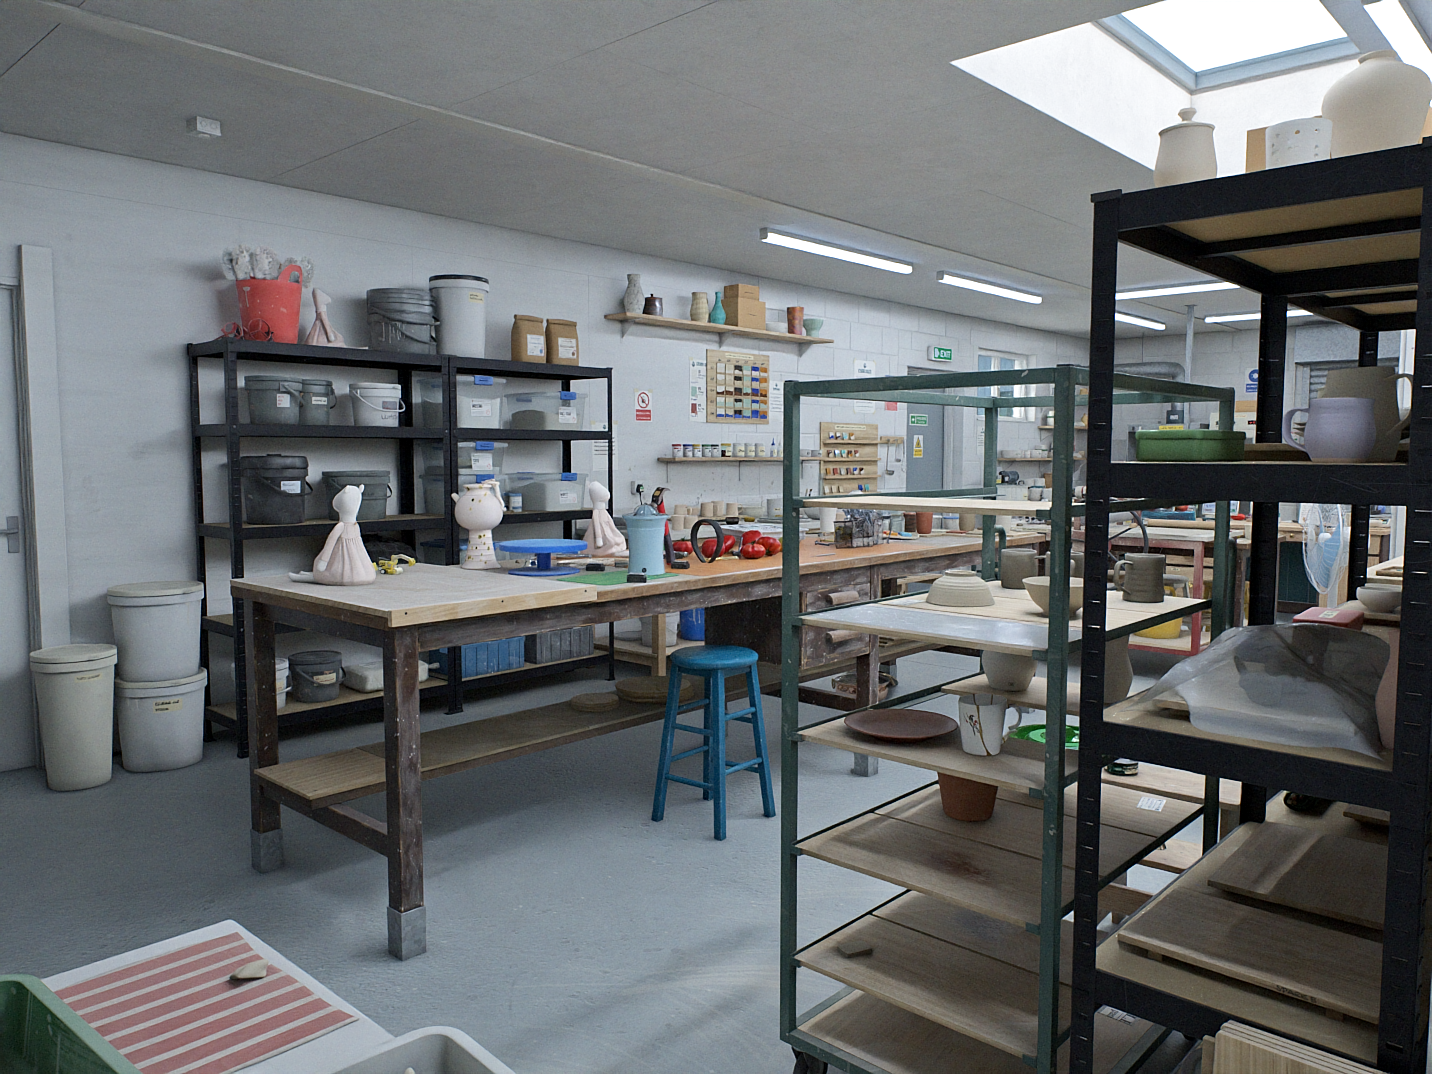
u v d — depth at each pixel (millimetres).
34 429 4239
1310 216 1636
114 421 4493
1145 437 1611
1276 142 1456
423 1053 789
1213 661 2036
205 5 2964
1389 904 1337
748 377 7461
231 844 3536
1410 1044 1330
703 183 4877
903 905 2344
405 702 2693
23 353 4235
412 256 5489
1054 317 9790
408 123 4030
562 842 3557
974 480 9951
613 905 3063
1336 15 3025
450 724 5097
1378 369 1519
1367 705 1554
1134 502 1927
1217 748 1471
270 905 3061
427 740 3513
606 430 6534
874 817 2248
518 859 3409
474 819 3779
